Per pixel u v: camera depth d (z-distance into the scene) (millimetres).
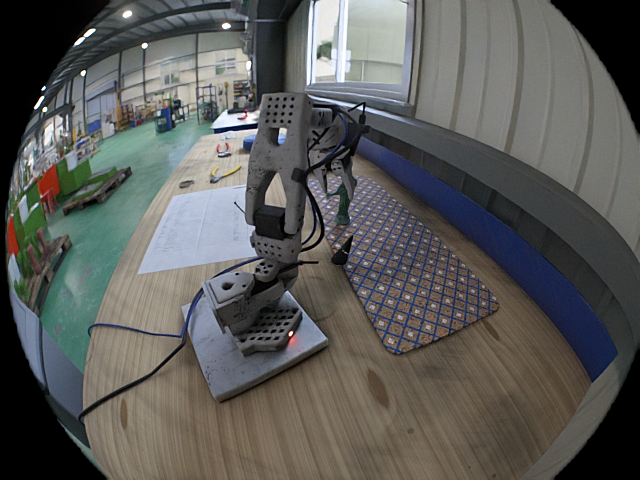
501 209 568
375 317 316
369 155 879
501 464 131
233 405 209
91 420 118
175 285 342
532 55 309
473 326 303
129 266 365
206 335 261
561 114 312
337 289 361
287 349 258
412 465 160
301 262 305
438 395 225
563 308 267
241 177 715
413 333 294
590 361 183
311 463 166
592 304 298
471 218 473
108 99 11392
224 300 223
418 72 740
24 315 198
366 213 546
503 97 461
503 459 136
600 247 204
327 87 1618
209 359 235
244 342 243
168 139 5552
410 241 464
